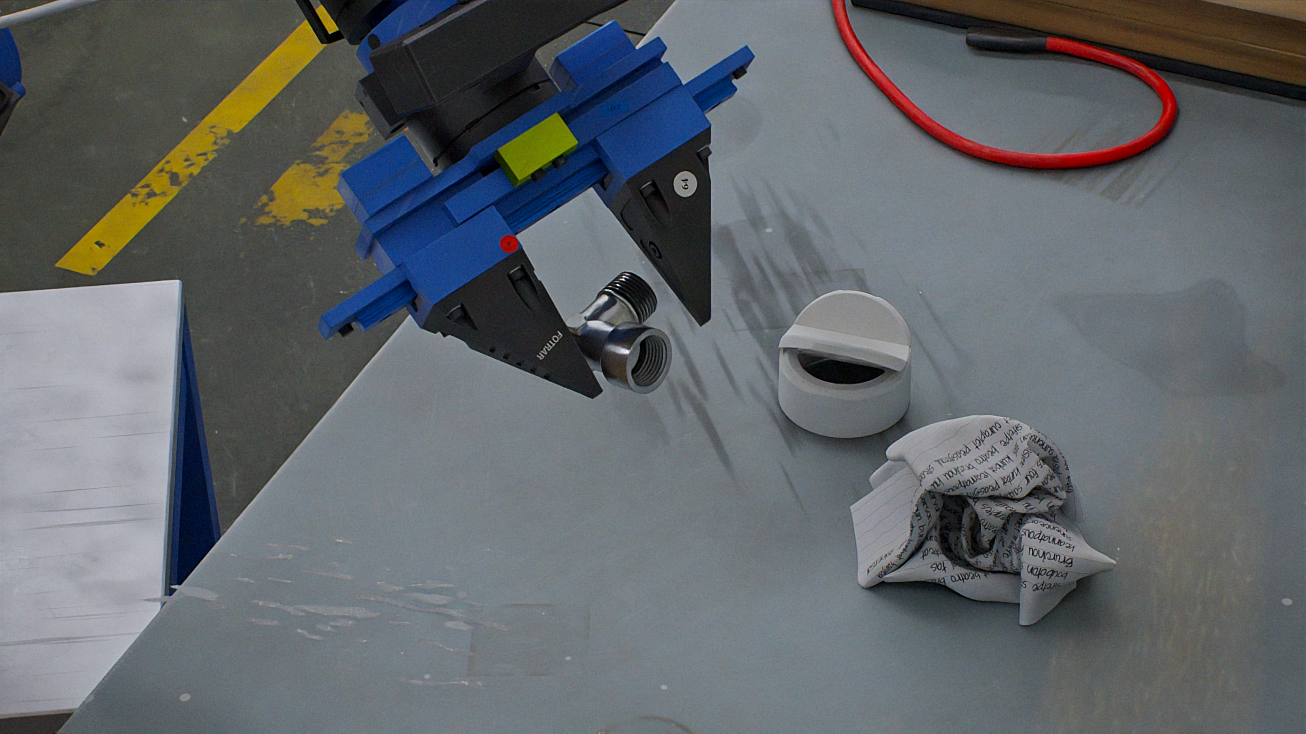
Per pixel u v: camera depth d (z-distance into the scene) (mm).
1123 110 1649
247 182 3130
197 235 3053
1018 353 1472
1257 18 1636
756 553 1356
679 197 1111
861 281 1524
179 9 3423
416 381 1465
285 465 1414
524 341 1091
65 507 1494
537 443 1423
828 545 1359
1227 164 1604
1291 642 1300
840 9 1726
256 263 3011
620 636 1313
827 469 1403
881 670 1292
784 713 1272
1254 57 1652
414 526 1376
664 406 1444
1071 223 1562
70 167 3161
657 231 1109
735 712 1273
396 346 1488
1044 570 1298
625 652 1304
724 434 1426
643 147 1105
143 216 3083
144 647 1314
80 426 1547
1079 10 1683
